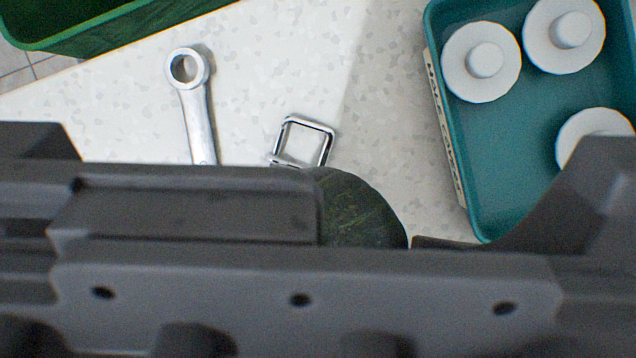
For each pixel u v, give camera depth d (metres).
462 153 0.219
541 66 0.200
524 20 0.211
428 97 0.220
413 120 0.222
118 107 0.229
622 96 0.204
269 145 0.228
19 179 0.051
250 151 0.229
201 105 0.220
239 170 0.052
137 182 0.052
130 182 0.052
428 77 0.219
